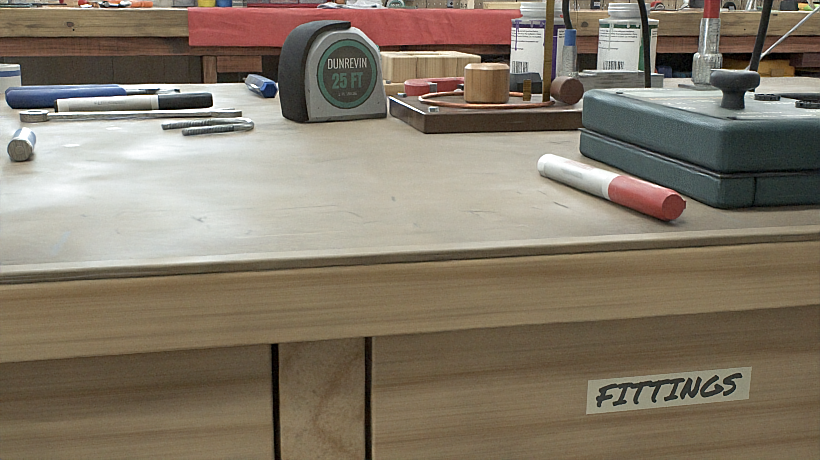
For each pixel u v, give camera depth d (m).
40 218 0.440
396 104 0.813
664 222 0.441
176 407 0.423
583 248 0.405
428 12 3.348
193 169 0.568
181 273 0.369
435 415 0.452
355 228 0.426
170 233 0.415
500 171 0.570
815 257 0.431
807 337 0.489
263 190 0.508
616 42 1.102
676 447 0.487
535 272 0.402
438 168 0.578
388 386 0.443
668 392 0.478
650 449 0.484
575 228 0.428
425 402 0.449
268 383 0.430
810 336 0.490
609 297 0.413
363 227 0.428
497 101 0.779
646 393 0.475
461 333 0.445
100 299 0.364
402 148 0.654
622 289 0.413
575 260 0.405
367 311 0.389
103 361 0.410
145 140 0.681
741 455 0.498
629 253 0.410
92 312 0.364
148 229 0.421
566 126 0.748
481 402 0.456
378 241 0.404
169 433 0.425
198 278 0.370
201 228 0.424
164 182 0.528
